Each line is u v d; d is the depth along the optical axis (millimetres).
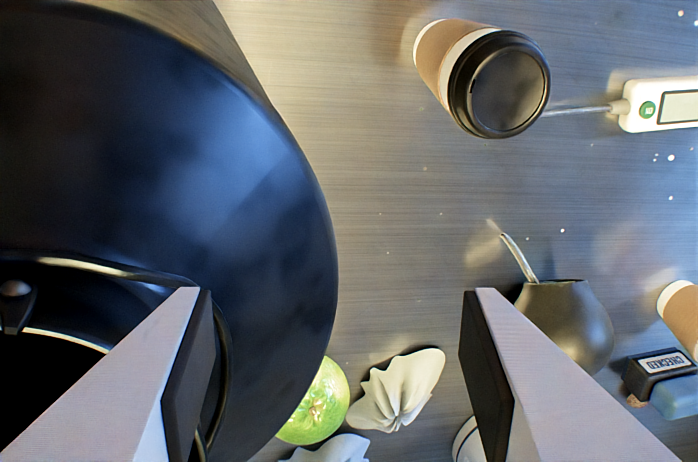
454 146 533
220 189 199
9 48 173
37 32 175
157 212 188
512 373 99
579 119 551
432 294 596
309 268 229
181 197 192
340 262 556
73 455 81
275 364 234
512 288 617
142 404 91
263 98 215
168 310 115
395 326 602
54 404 91
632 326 684
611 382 716
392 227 554
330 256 235
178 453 98
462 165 543
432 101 511
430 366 608
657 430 782
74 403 91
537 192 575
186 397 102
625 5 513
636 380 686
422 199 549
